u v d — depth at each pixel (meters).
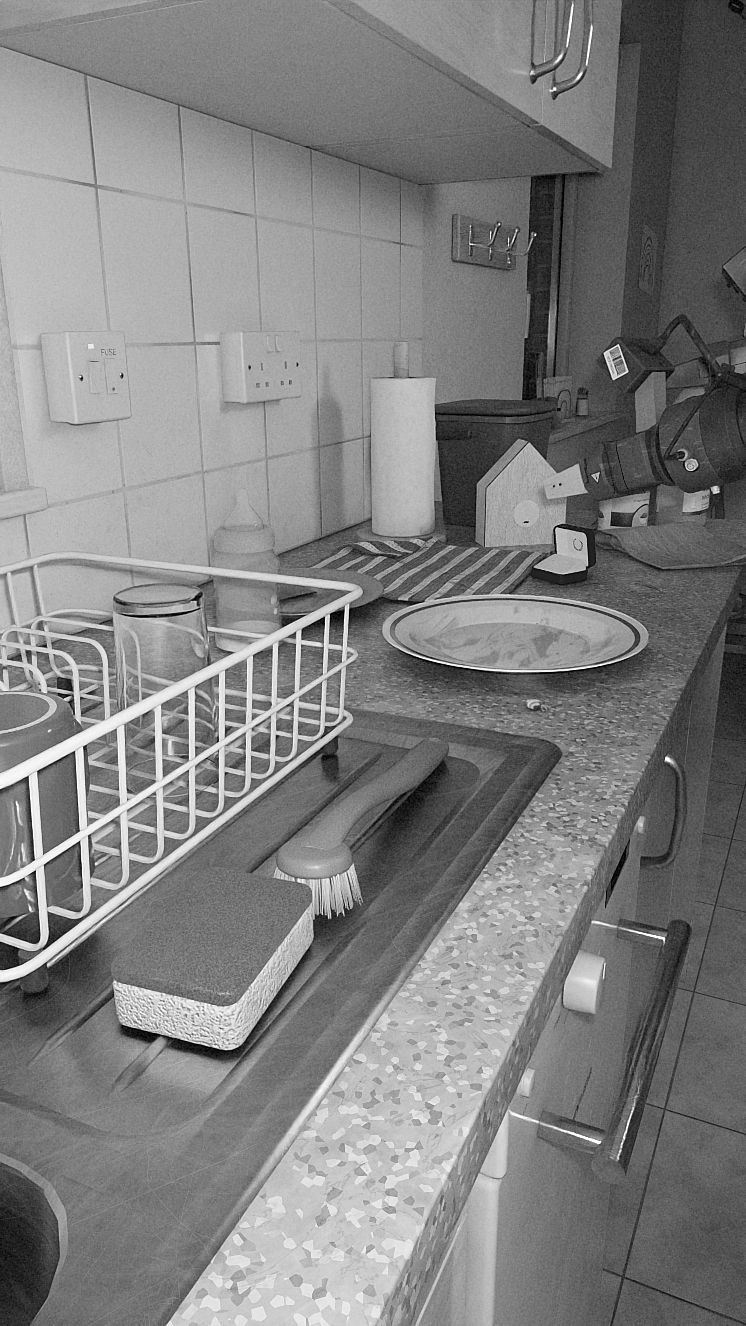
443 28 0.904
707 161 3.596
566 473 1.002
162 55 0.883
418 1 0.850
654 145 3.338
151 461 1.108
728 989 1.873
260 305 1.267
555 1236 0.777
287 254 1.310
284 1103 0.392
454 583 1.206
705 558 1.314
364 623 1.059
